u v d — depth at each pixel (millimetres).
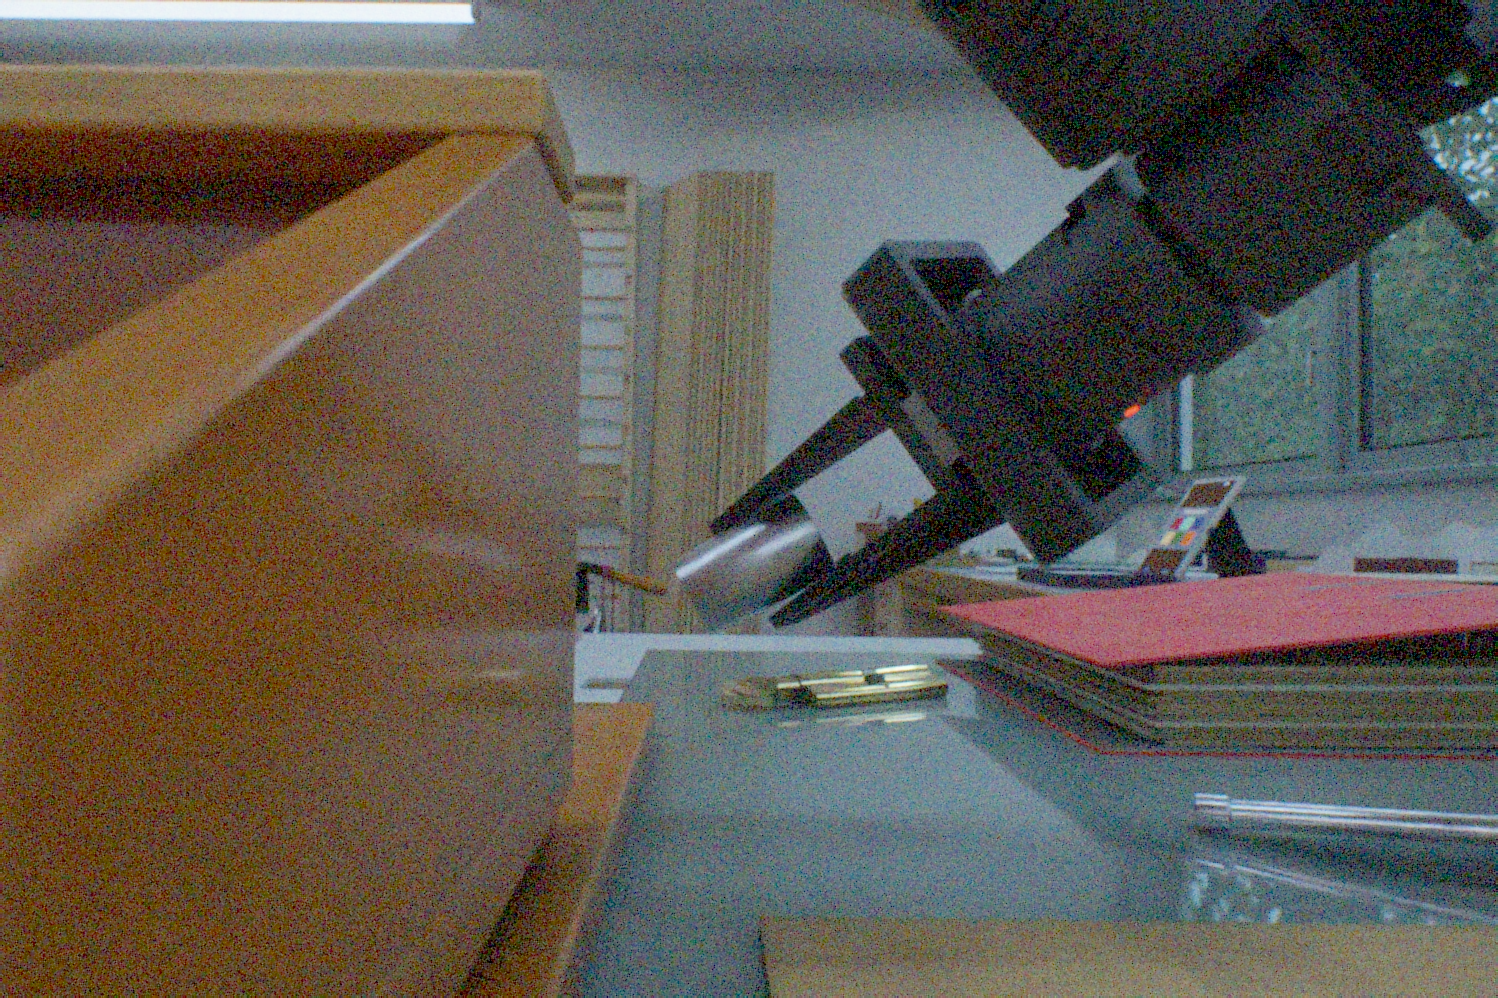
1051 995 209
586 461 4188
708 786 390
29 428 69
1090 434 280
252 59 4198
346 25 3727
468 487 153
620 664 726
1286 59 226
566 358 250
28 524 57
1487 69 237
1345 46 257
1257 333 256
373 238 121
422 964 132
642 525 4177
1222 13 215
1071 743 480
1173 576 1794
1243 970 222
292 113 204
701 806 362
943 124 4228
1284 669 468
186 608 72
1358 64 259
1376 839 334
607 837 266
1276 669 468
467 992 176
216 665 76
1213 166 234
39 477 63
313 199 234
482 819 165
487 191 162
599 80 4245
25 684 55
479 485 160
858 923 246
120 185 234
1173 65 218
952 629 3129
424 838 132
